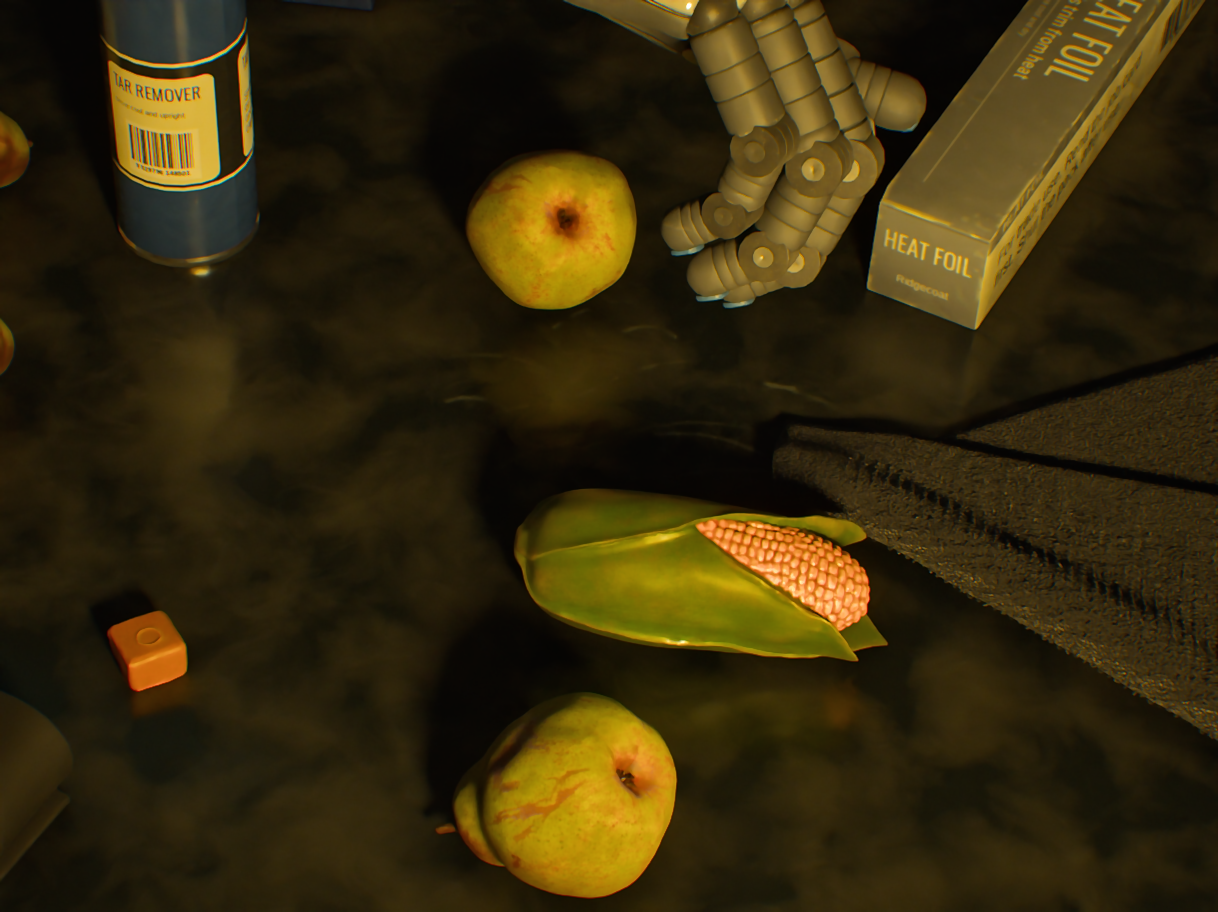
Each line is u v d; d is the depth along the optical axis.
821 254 1.170
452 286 1.400
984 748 1.219
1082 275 1.419
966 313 1.385
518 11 1.546
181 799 1.188
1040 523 1.293
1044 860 1.181
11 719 1.148
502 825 1.125
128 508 1.296
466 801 1.152
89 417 1.333
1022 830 1.191
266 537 1.287
